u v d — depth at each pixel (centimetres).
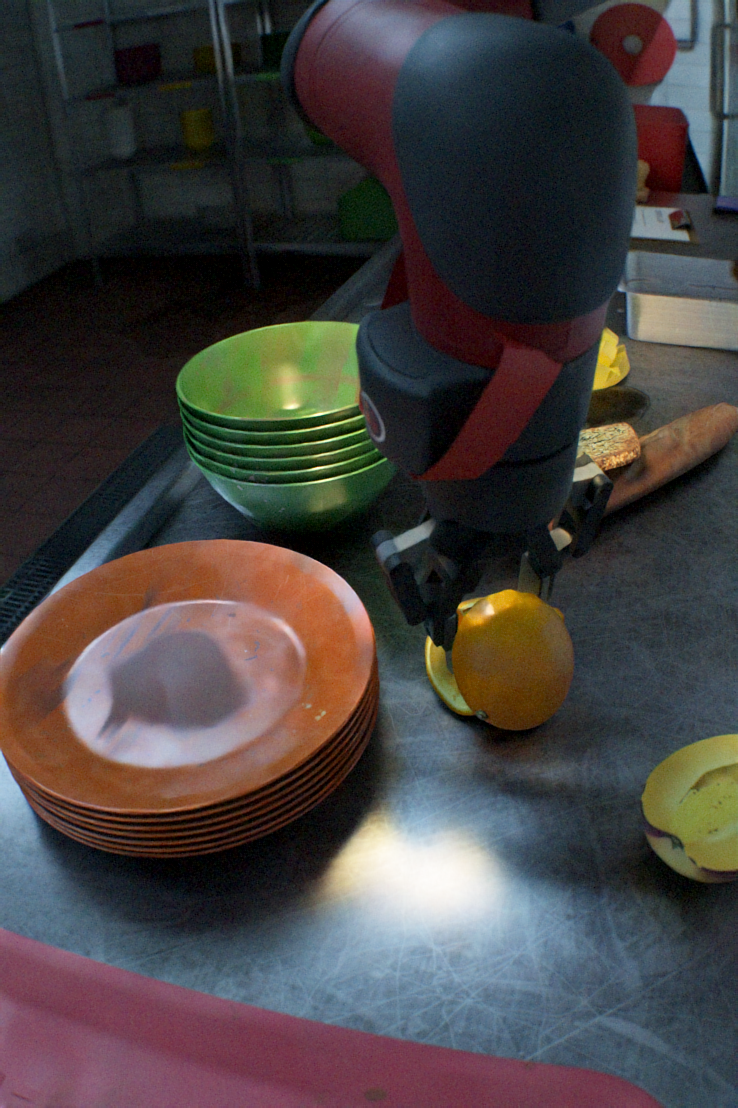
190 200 434.7
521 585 54.3
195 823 42.0
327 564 66.5
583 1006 36.8
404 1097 28.6
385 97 30.0
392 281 38.1
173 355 340.0
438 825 46.5
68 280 446.5
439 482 42.0
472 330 33.0
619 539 65.8
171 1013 31.2
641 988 37.1
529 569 52.2
